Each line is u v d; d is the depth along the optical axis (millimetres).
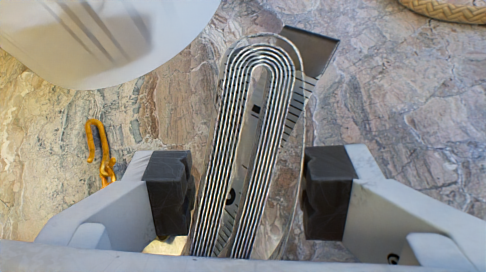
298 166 247
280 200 245
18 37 289
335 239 74
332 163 71
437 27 230
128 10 266
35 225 340
